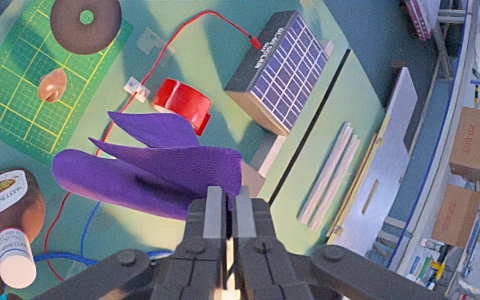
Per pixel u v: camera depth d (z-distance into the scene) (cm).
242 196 11.8
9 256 24.8
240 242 9.5
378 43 251.9
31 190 36.5
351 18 221.1
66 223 50.8
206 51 62.2
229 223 11.8
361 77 98.9
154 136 17.7
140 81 55.1
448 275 599.8
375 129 110.9
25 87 42.4
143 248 61.6
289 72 67.1
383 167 112.9
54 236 49.6
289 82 67.7
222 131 68.5
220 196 11.8
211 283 7.4
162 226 63.6
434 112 379.9
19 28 39.6
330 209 101.2
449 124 229.4
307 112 84.5
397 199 339.9
